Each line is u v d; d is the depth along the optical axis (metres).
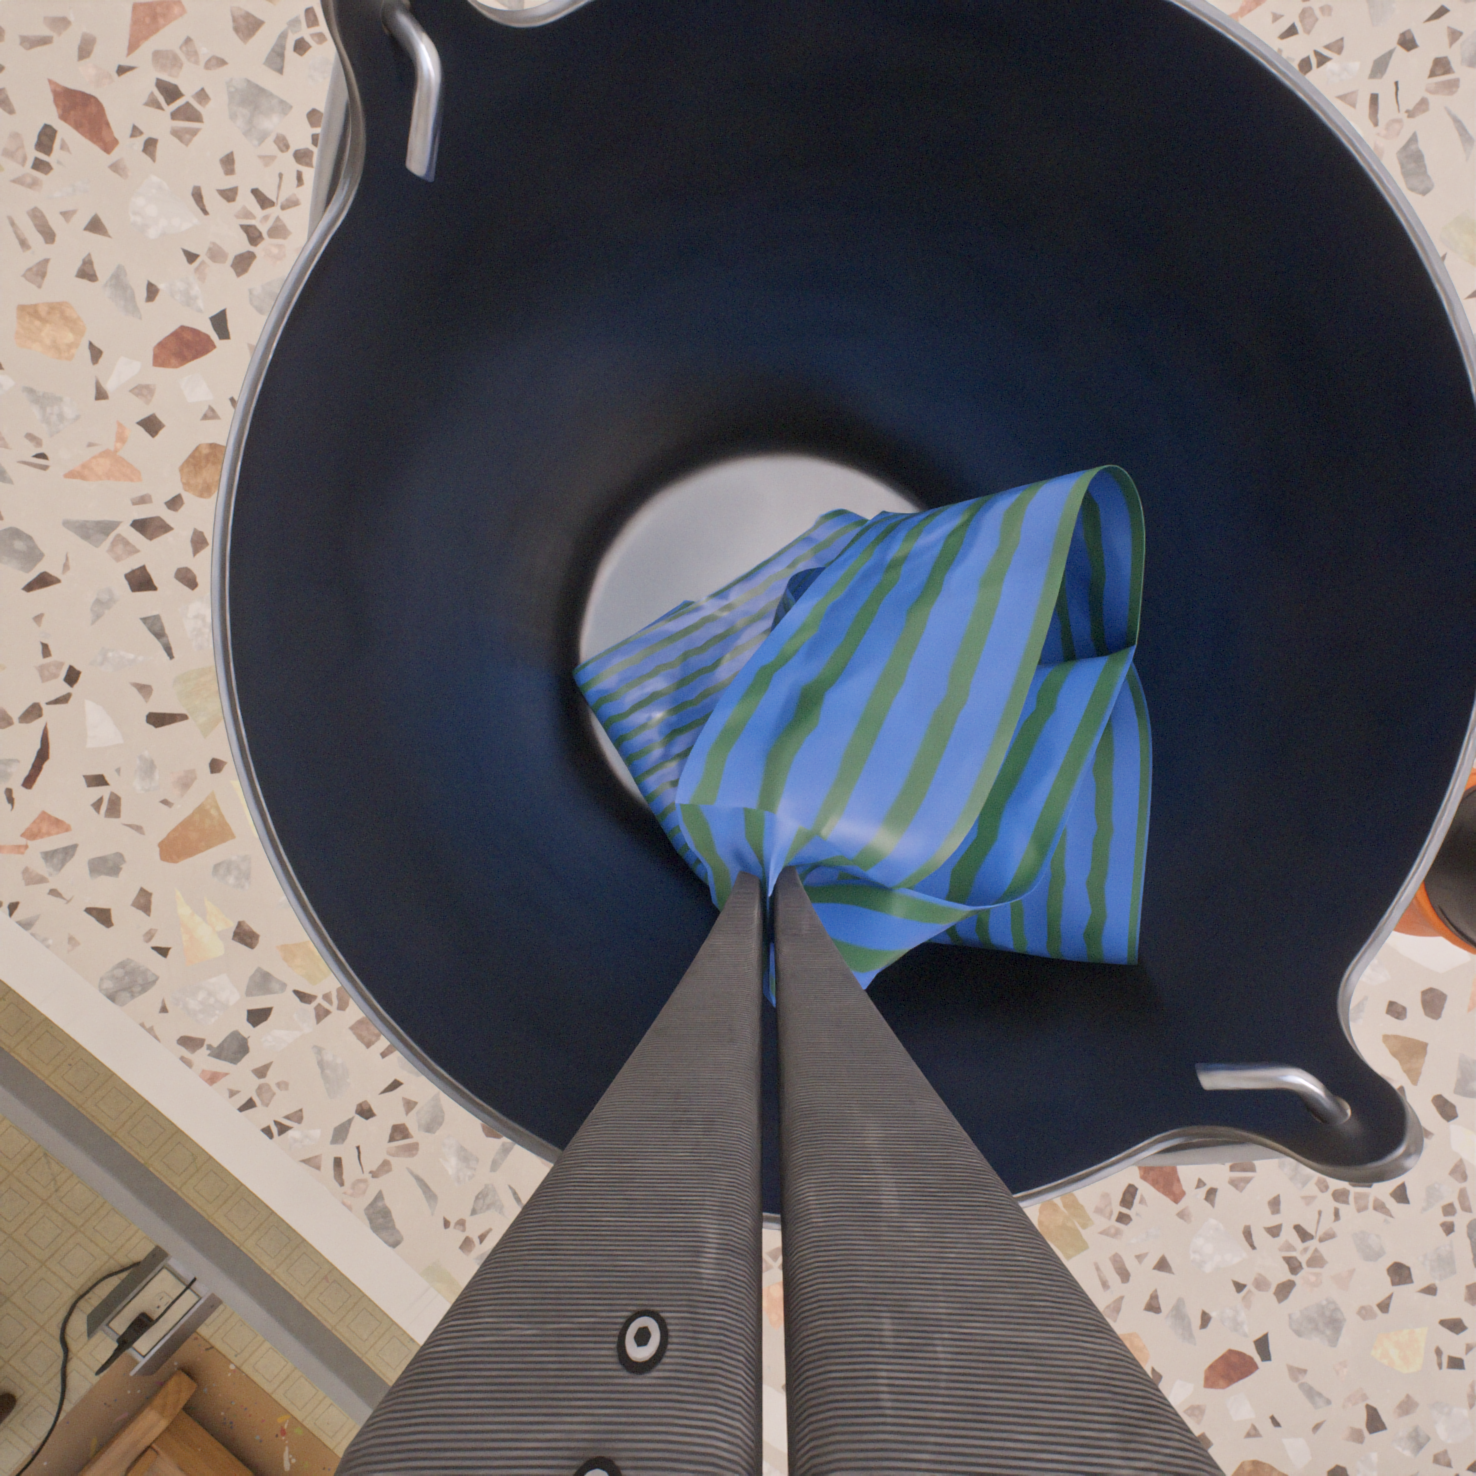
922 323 0.279
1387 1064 0.419
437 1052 0.171
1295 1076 0.163
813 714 0.125
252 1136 0.398
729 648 0.387
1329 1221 0.421
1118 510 0.156
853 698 0.129
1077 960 0.227
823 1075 0.073
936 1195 0.060
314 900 0.168
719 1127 0.067
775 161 0.219
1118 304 0.229
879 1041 0.078
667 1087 0.072
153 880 0.388
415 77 0.150
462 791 0.247
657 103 0.195
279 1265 1.197
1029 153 0.207
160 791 0.387
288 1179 0.400
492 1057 0.184
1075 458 0.286
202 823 0.388
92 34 0.373
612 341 0.267
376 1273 0.404
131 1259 1.187
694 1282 0.054
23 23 0.371
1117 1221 0.416
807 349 0.307
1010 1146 0.195
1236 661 0.242
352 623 0.209
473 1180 0.401
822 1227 0.058
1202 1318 0.420
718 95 0.198
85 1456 1.195
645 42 0.180
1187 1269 0.419
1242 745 0.235
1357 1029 0.418
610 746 0.390
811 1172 0.063
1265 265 0.196
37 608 0.381
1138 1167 0.416
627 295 0.251
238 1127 0.398
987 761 0.123
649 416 0.325
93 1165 0.866
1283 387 0.209
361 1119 0.397
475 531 0.268
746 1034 0.080
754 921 0.103
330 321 0.178
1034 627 0.129
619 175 0.209
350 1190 0.398
